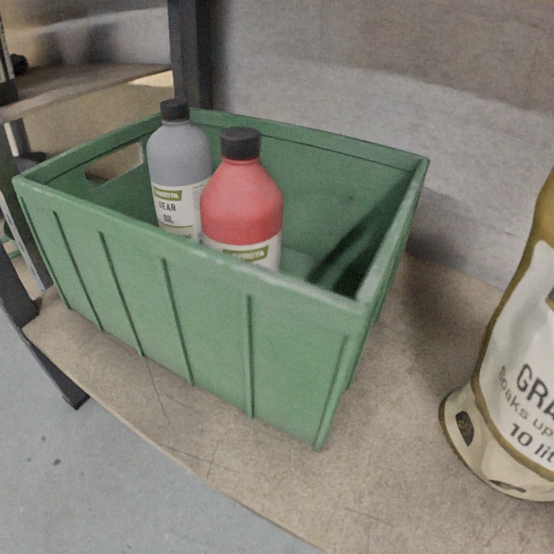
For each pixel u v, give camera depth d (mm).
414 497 285
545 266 225
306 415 287
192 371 346
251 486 293
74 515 420
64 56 734
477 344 427
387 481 298
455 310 473
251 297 227
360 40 433
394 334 437
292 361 248
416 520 269
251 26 493
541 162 400
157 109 694
